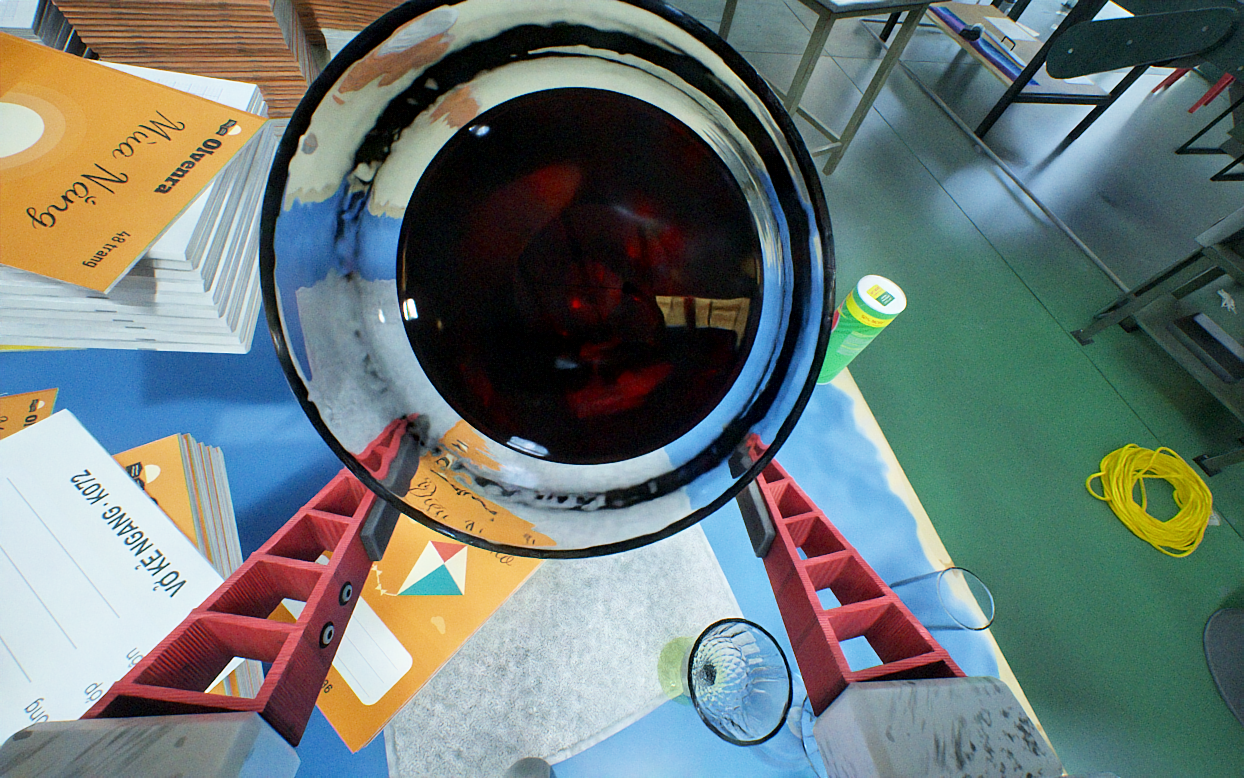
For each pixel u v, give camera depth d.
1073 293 2.201
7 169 0.275
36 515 0.193
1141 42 2.056
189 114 0.319
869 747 0.056
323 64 0.969
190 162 0.303
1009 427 1.717
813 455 0.654
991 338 1.954
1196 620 1.428
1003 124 3.042
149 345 0.313
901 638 0.073
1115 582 1.454
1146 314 1.860
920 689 0.061
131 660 0.169
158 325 0.305
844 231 2.189
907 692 0.060
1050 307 2.120
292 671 0.058
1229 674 1.312
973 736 0.057
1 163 0.276
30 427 0.215
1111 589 1.440
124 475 0.208
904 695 0.060
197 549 0.197
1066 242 2.421
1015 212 2.500
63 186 0.278
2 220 0.262
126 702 0.054
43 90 0.302
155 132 0.307
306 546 0.077
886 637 0.076
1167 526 1.534
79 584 0.181
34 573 0.181
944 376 1.802
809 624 0.072
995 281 2.160
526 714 0.452
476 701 0.451
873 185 2.432
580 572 0.526
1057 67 2.367
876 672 0.064
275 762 0.054
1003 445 1.669
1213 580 1.509
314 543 0.079
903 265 2.122
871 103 2.107
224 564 0.217
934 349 1.870
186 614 0.180
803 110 2.392
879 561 0.588
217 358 0.599
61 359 0.568
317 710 0.433
